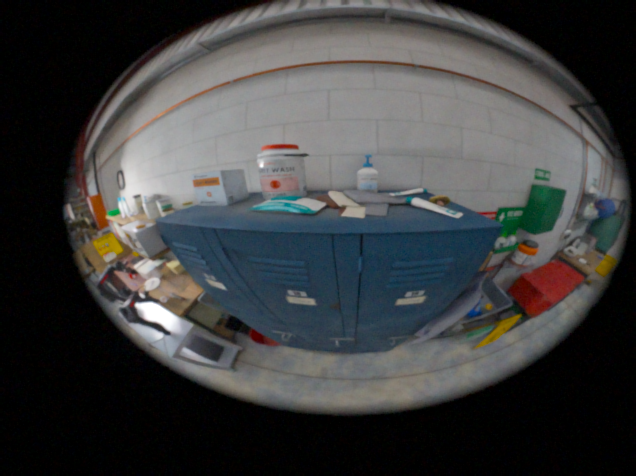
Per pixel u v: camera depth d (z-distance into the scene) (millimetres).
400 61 441
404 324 420
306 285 312
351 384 372
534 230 602
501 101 466
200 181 412
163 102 471
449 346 693
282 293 342
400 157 639
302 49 414
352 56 441
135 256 953
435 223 281
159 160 654
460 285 316
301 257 283
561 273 525
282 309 387
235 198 481
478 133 566
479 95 476
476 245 263
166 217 306
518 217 711
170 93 448
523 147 557
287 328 483
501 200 688
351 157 648
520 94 407
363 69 477
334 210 384
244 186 531
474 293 341
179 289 671
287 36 349
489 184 660
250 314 446
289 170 480
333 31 341
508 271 932
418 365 534
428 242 261
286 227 276
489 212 717
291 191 506
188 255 319
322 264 288
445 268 283
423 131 589
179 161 662
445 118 555
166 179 709
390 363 619
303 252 278
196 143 623
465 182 665
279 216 340
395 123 583
